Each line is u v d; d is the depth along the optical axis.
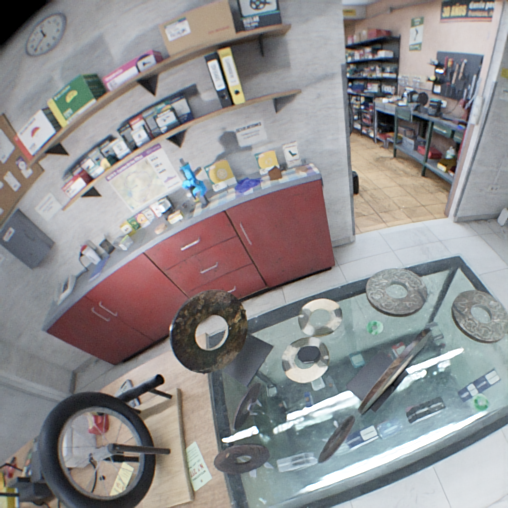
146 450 0.388
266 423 0.922
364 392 0.536
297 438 1.040
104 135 0.411
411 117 1.997
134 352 1.544
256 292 1.785
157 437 0.478
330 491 0.480
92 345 1.194
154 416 0.499
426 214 2.254
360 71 2.760
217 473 0.471
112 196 0.730
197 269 1.259
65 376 1.439
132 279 1.029
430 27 1.049
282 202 1.127
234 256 1.321
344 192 1.538
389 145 3.323
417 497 1.247
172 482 0.437
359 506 1.236
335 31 0.448
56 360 1.294
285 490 0.823
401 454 1.009
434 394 1.108
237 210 1.046
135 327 1.346
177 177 0.900
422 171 2.600
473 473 1.284
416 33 1.253
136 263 0.963
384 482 0.497
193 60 0.353
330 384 0.864
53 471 0.172
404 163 2.901
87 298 0.898
